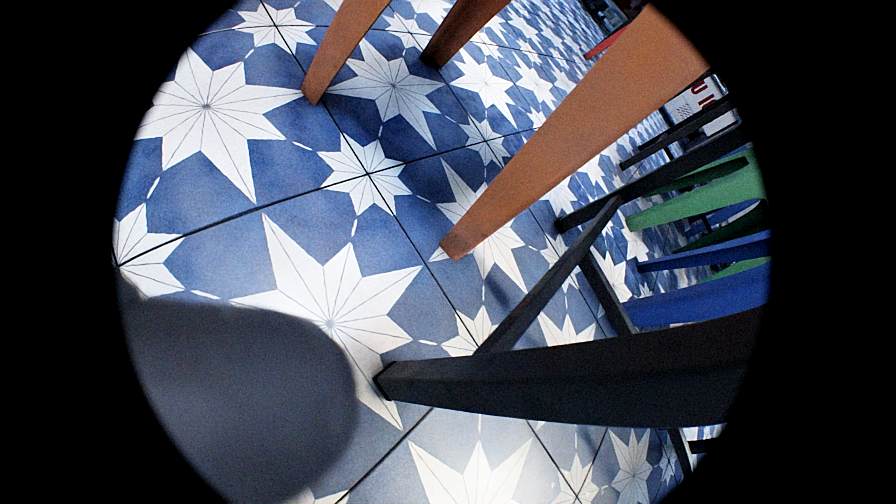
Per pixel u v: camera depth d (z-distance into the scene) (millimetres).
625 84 213
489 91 676
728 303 454
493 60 760
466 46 702
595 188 832
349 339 308
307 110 375
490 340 234
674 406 91
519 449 378
